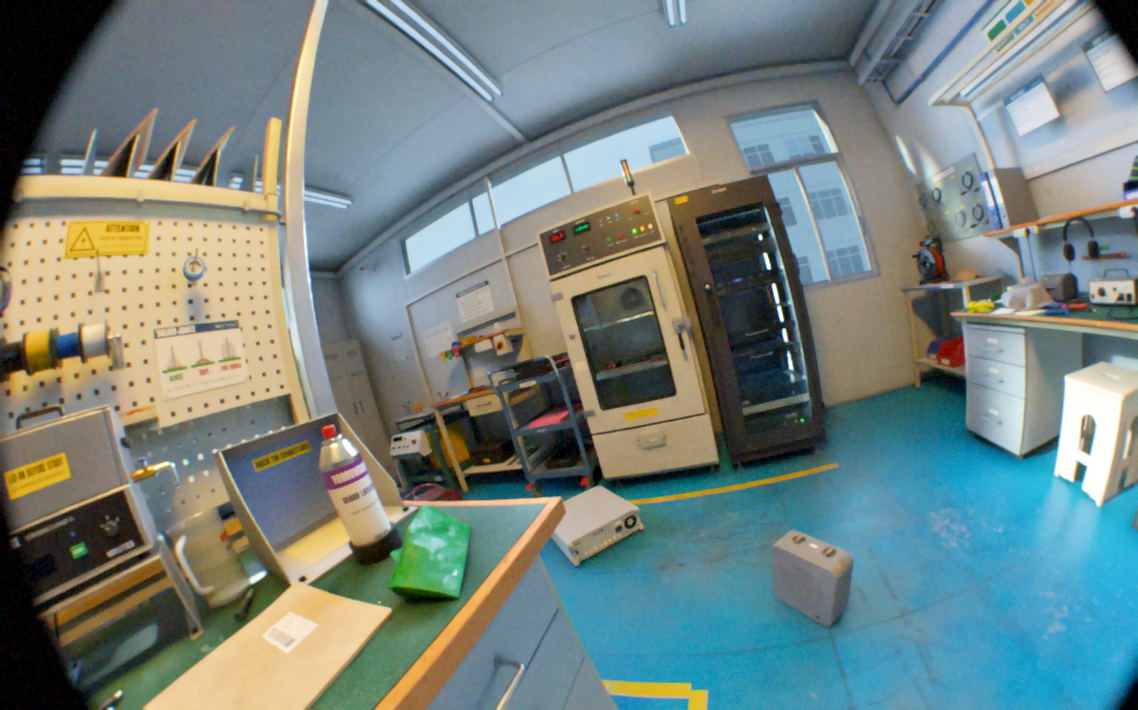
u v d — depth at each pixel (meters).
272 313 0.544
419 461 3.143
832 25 1.250
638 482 2.091
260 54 0.599
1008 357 0.760
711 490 1.716
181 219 0.297
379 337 3.404
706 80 2.016
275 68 0.738
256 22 0.428
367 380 3.378
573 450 2.490
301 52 0.511
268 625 0.186
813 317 2.188
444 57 1.245
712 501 1.604
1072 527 0.309
